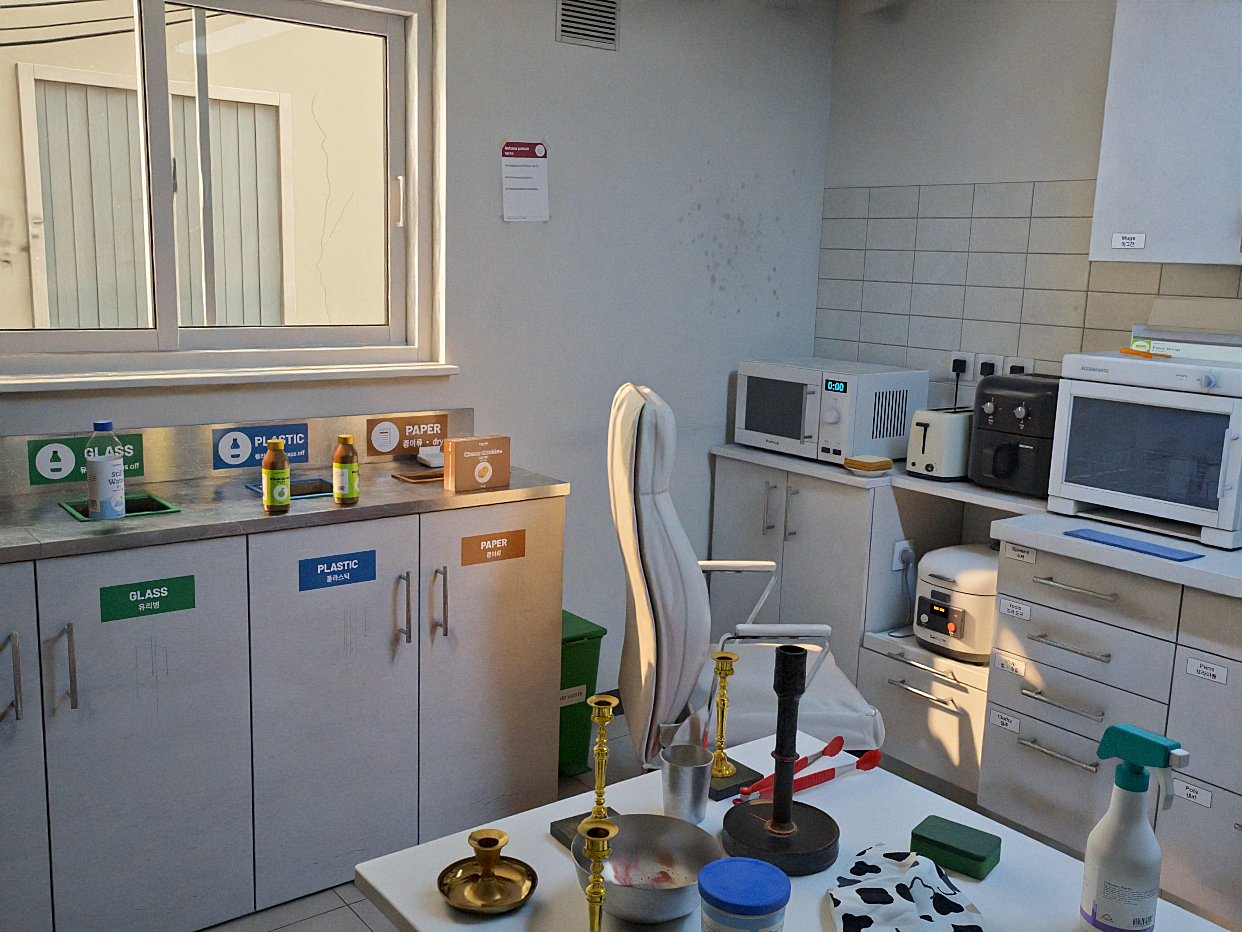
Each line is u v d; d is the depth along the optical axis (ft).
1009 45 11.149
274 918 8.584
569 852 4.782
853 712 8.892
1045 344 11.099
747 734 8.763
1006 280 11.366
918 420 11.046
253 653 8.250
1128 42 9.124
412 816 9.283
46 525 7.685
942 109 11.790
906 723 10.870
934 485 10.752
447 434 10.625
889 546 11.273
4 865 7.485
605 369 11.658
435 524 8.969
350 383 10.031
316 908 8.725
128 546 7.577
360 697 8.823
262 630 8.262
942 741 10.563
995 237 11.423
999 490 10.616
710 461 12.728
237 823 8.392
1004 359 11.458
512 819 5.041
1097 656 8.708
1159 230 9.051
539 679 9.826
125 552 7.607
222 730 8.207
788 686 4.694
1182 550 8.545
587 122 11.053
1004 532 9.249
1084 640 8.934
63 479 8.723
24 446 8.530
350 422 10.033
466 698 9.409
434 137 10.344
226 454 9.427
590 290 11.390
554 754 10.058
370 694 8.871
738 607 12.545
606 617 12.196
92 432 8.792
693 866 4.520
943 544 11.788
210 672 8.084
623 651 9.976
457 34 10.107
